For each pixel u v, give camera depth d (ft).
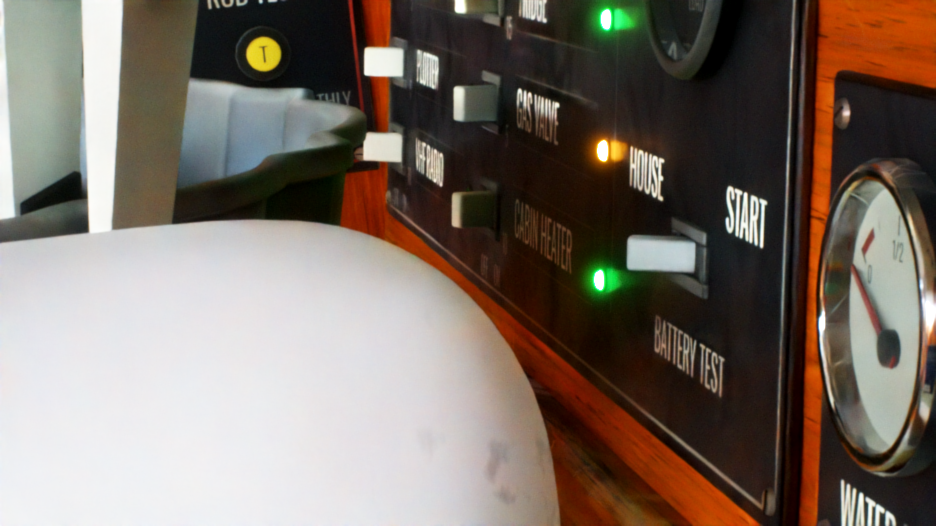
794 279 1.423
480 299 2.421
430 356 0.939
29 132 1.537
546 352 2.124
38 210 1.543
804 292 1.424
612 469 1.833
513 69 2.198
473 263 2.398
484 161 2.337
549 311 2.062
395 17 2.866
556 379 2.086
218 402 0.899
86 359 0.906
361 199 3.036
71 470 0.885
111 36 1.441
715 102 1.570
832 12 1.377
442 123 2.562
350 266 0.955
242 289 0.932
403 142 2.798
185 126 2.201
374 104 3.020
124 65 1.453
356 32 2.992
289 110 2.024
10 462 0.885
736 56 1.524
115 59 1.448
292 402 0.904
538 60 2.094
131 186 1.514
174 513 0.884
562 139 2.006
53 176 1.576
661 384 1.708
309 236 0.972
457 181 2.480
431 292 0.967
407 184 2.792
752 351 1.497
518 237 2.184
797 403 1.433
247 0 2.961
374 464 0.906
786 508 1.443
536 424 0.981
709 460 1.592
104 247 0.965
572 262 1.975
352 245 0.972
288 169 1.724
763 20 1.469
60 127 1.567
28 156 1.543
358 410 0.911
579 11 1.942
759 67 1.477
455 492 0.921
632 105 1.780
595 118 1.892
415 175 2.736
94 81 1.464
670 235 1.681
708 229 1.589
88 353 0.908
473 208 2.273
